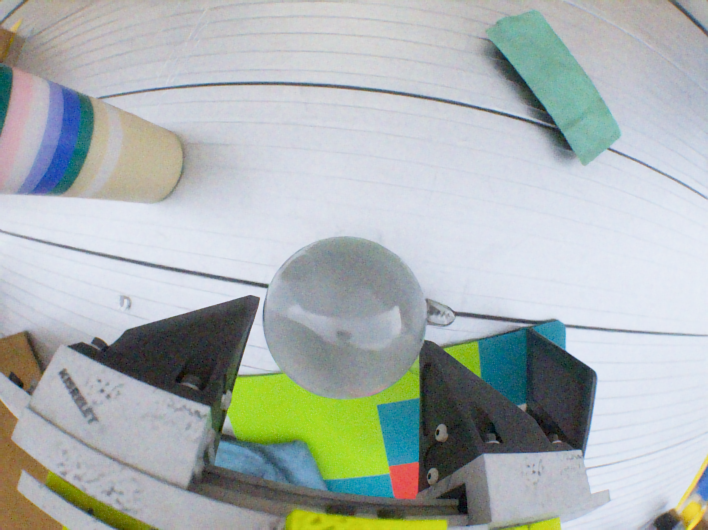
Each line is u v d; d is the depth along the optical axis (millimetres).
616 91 214
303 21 229
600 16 205
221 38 234
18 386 53
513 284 238
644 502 247
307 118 237
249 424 256
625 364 235
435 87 229
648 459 243
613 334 235
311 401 250
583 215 229
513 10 215
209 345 89
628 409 240
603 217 228
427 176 235
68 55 244
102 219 254
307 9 228
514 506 63
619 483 248
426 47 226
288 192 242
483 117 228
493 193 233
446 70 227
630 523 253
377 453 251
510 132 227
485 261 238
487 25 219
